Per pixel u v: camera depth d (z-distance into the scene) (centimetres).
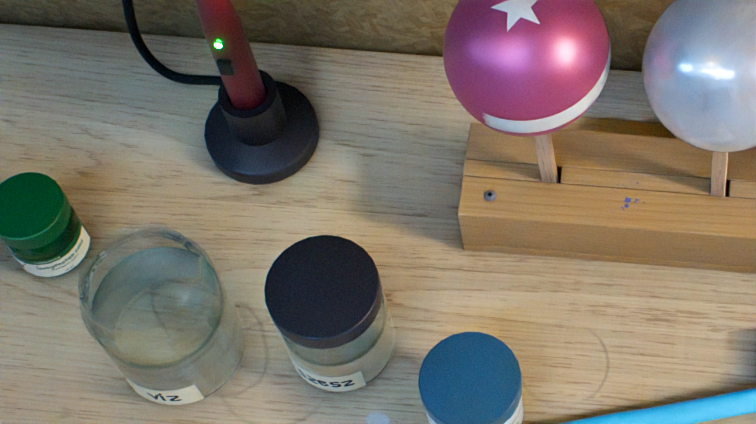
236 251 84.5
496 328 82.4
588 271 83.9
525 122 67.0
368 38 89.7
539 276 83.8
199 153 87.3
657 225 80.0
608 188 81.0
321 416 80.1
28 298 83.2
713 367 81.3
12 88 89.3
